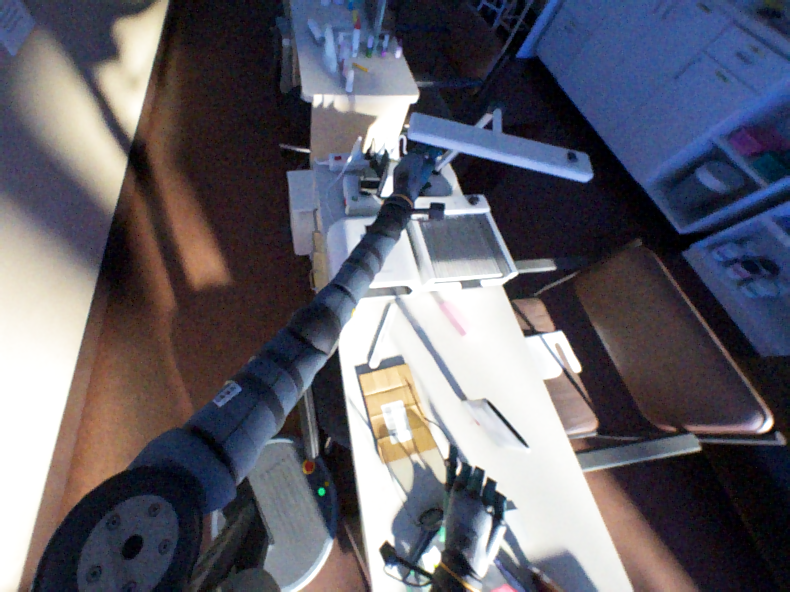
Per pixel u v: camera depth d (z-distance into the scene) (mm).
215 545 680
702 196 1826
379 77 1202
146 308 1447
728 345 1638
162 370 1324
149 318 1426
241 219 1741
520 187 2076
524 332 1064
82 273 1295
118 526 177
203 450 227
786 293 1655
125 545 174
